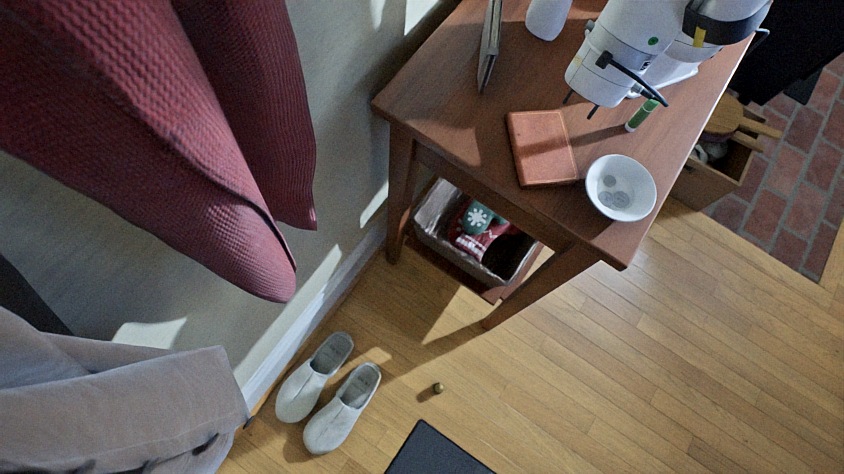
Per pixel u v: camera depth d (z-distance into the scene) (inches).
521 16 28.18
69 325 17.15
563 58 27.39
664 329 55.08
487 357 52.41
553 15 25.91
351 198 37.53
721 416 52.31
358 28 22.56
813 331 56.50
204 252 13.55
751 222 60.80
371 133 32.70
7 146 8.21
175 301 22.89
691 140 26.24
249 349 37.75
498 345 52.95
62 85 7.48
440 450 48.73
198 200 11.05
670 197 60.96
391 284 54.25
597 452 50.05
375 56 25.99
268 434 48.09
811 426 52.75
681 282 57.20
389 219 42.07
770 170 63.76
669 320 55.49
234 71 12.01
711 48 18.09
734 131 53.73
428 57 26.63
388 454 48.38
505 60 27.00
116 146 8.79
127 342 21.28
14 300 13.28
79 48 6.47
